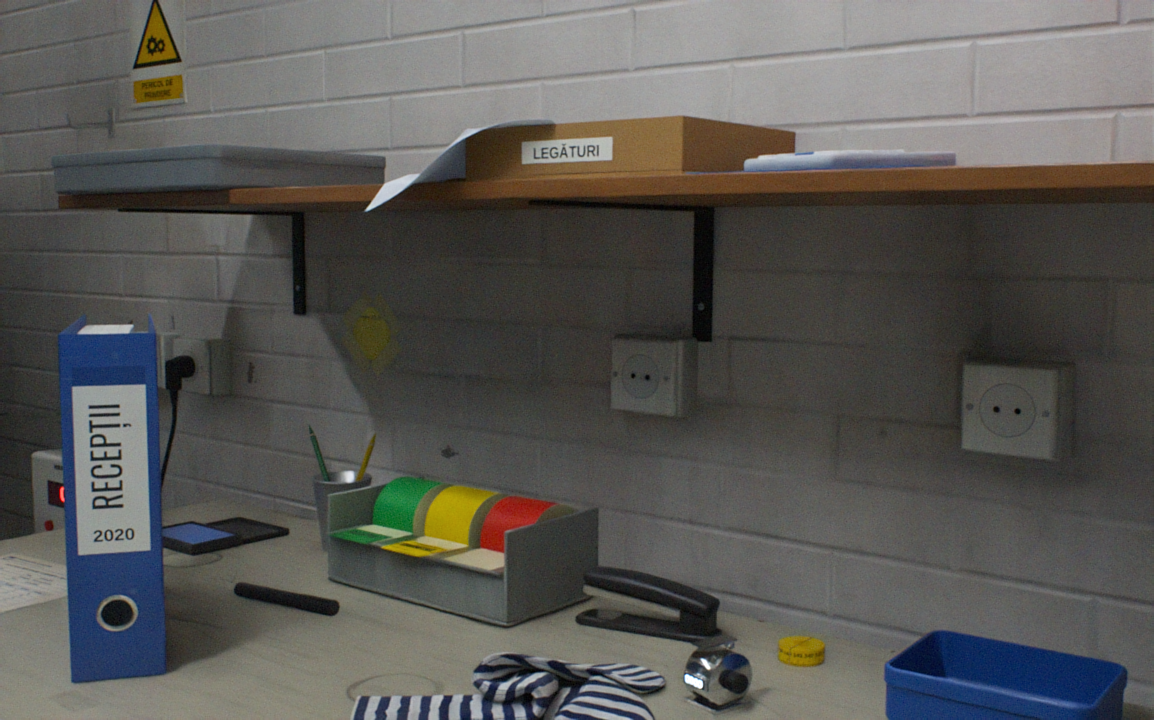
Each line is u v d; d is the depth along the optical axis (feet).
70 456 3.417
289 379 5.844
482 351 5.045
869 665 3.677
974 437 3.625
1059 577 3.648
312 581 4.538
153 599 3.525
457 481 5.194
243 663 3.660
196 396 6.329
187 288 6.305
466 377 5.114
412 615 4.138
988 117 3.673
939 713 3.137
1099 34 3.457
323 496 4.906
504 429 5.003
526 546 4.032
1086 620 3.608
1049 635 3.680
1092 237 3.514
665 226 4.433
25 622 4.030
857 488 4.040
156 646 3.541
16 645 3.802
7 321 7.515
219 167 4.336
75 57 6.804
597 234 4.628
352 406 5.576
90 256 6.863
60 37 6.886
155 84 6.324
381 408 5.455
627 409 4.419
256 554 4.918
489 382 5.034
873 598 4.034
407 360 5.327
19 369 7.467
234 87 5.934
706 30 4.261
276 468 5.959
